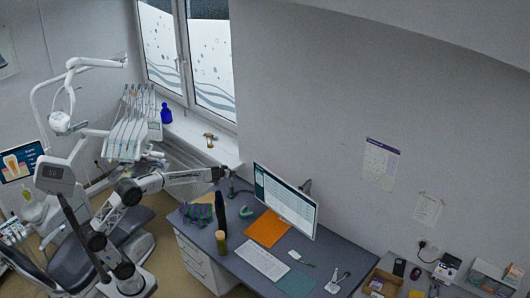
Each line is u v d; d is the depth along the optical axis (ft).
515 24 3.169
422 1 3.861
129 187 6.035
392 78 5.576
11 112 9.364
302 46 6.548
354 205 7.402
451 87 4.917
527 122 4.220
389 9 4.214
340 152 7.047
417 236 6.547
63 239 9.402
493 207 5.124
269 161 8.726
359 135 6.546
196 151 11.036
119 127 9.794
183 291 9.434
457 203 5.622
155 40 11.455
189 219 8.576
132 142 9.097
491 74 4.374
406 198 6.378
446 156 5.447
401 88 5.539
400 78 5.474
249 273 7.287
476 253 5.680
